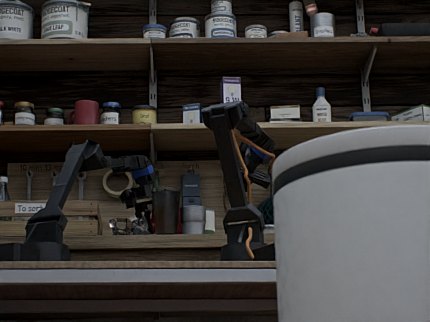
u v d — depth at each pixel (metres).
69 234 2.855
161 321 3.189
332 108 3.431
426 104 3.453
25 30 3.275
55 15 3.255
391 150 1.270
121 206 3.281
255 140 2.636
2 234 2.841
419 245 1.232
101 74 3.437
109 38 3.478
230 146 2.398
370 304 1.222
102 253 2.762
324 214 1.287
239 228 2.453
